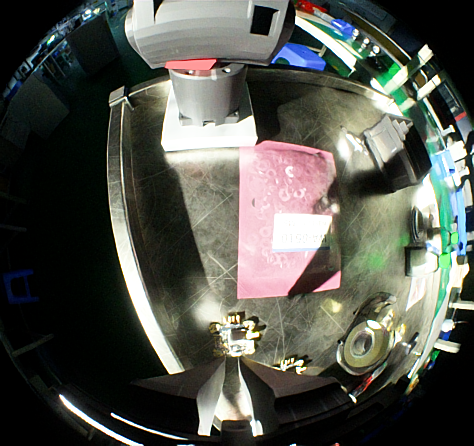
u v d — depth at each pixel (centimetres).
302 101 17.9
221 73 8.4
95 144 94.4
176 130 13.8
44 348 57.7
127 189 13.0
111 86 102.3
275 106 17.3
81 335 74.5
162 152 15.4
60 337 68.8
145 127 15.6
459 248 24.5
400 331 14.8
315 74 16.4
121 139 12.9
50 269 78.3
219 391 6.7
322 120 17.8
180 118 12.9
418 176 13.5
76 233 85.7
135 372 76.1
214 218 15.1
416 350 15.0
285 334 14.2
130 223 12.3
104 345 76.7
